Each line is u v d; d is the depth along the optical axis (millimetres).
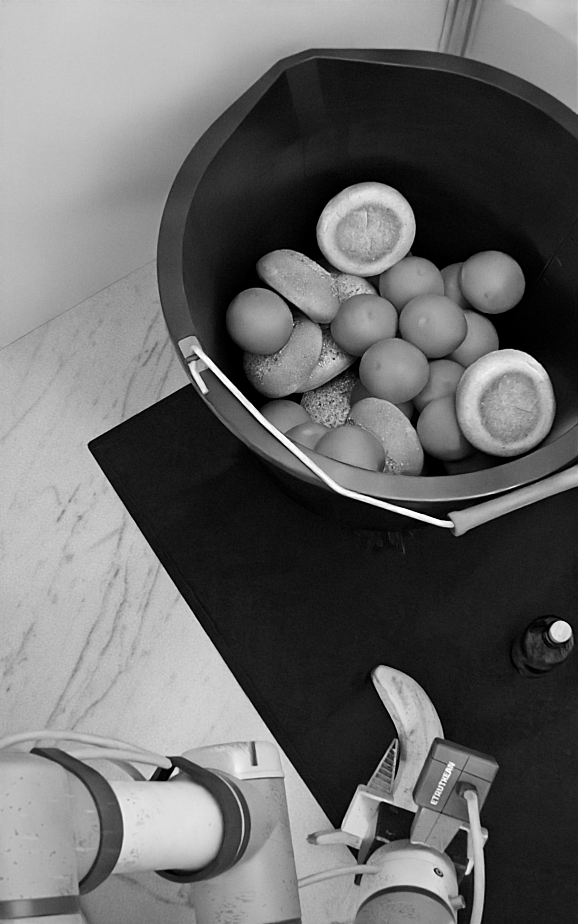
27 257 974
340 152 935
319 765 967
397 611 1008
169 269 806
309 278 933
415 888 734
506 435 884
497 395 878
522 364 873
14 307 1029
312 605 1008
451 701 985
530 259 968
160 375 1072
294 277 929
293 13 898
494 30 1013
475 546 1027
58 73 799
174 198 823
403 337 950
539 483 764
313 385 995
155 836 634
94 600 1008
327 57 863
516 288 952
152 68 857
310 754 970
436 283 972
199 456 1047
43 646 995
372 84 879
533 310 995
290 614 1006
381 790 873
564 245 919
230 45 888
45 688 984
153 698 984
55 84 807
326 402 1010
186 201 822
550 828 954
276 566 1018
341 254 963
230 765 725
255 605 1007
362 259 967
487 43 1035
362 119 907
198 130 964
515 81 860
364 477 763
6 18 721
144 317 1089
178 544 1022
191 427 1055
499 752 973
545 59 971
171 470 1042
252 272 988
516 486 764
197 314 840
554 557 1025
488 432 881
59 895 538
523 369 874
